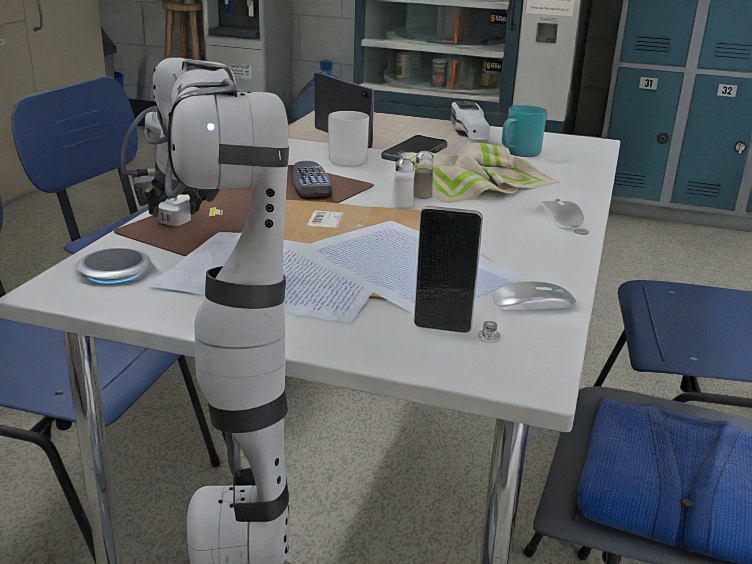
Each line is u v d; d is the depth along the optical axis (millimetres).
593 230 1383
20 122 1850
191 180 761
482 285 1169
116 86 2123
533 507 1841
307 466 1944
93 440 1203
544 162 1735
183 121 738
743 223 3455
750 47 3163
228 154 747
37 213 3370
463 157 1542
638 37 3269
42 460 1930
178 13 4312
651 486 1139
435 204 1473
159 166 1190
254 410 820
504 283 1178
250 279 792
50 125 1927
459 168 1521
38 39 3398
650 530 1090
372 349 995
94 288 1118
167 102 1036
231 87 770
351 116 1689
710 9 3153
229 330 794
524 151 1757
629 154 3463
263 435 832
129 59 4509
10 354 1493
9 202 3474
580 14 3079
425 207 979
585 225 1403
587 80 3829
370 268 1195
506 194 1537
